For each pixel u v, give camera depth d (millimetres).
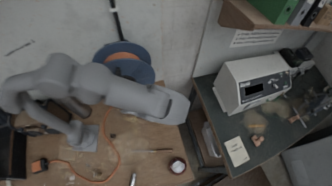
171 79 913
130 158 623
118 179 569
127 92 267
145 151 638
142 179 576
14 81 194
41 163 531
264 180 930
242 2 411
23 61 418
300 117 766
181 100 341
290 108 822
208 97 851
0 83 434
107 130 687
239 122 771
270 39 762
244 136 728
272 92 705
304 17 361
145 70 526
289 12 313
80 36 447
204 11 528
